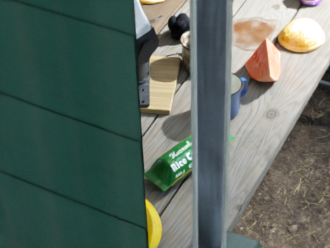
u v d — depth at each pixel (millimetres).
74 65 880
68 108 930
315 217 2676
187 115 1945
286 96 1980
